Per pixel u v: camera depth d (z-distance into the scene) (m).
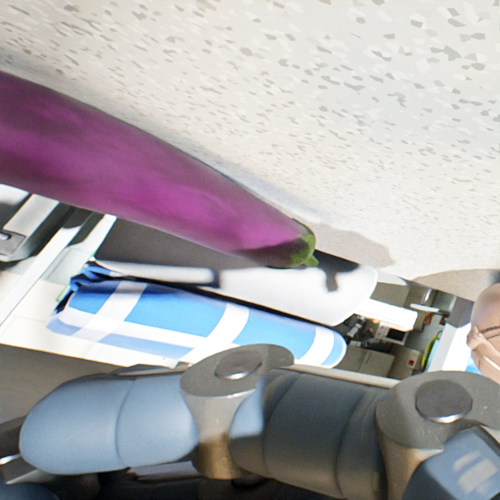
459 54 0.087
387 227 0.263
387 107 0.117
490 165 0.135
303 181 0.213
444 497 0.051
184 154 0.206
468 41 0.083
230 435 0.068
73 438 0.068
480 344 0.295
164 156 0.193
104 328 0.477
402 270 0.441
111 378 0.075
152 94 0.154
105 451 0.068
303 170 0.195
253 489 0.077
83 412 0.070
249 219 0.226
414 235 0.264
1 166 0.153
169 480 0.080
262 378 0.073
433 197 0.182
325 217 0.284
